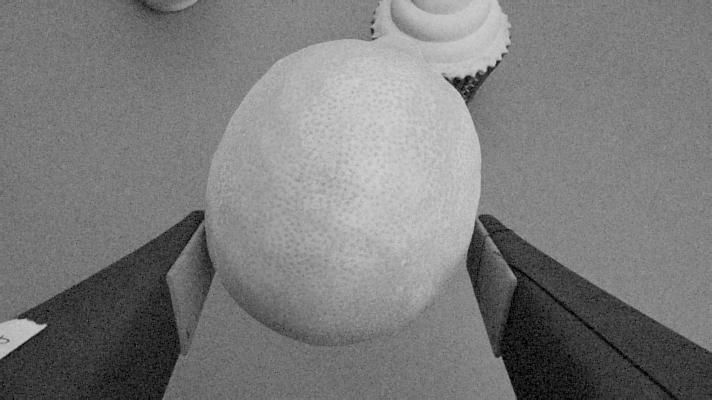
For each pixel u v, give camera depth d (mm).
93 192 235
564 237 223
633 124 252
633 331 71
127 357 71
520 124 252
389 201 83
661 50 277
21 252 220
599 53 276
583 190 234
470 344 200
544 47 278
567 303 78
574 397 65
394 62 92
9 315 207
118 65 273
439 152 88
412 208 85
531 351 80
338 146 83
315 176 82
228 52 277
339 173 82
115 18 290
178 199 233
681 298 209
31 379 59
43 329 69
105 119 255
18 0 298
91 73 270
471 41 216
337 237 82
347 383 194
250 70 270
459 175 90
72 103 260
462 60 218
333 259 83
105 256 219
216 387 193
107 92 264
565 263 217
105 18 290
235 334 203
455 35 213
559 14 290
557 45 279
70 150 246
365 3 295
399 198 84
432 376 195
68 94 263
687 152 244
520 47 278
